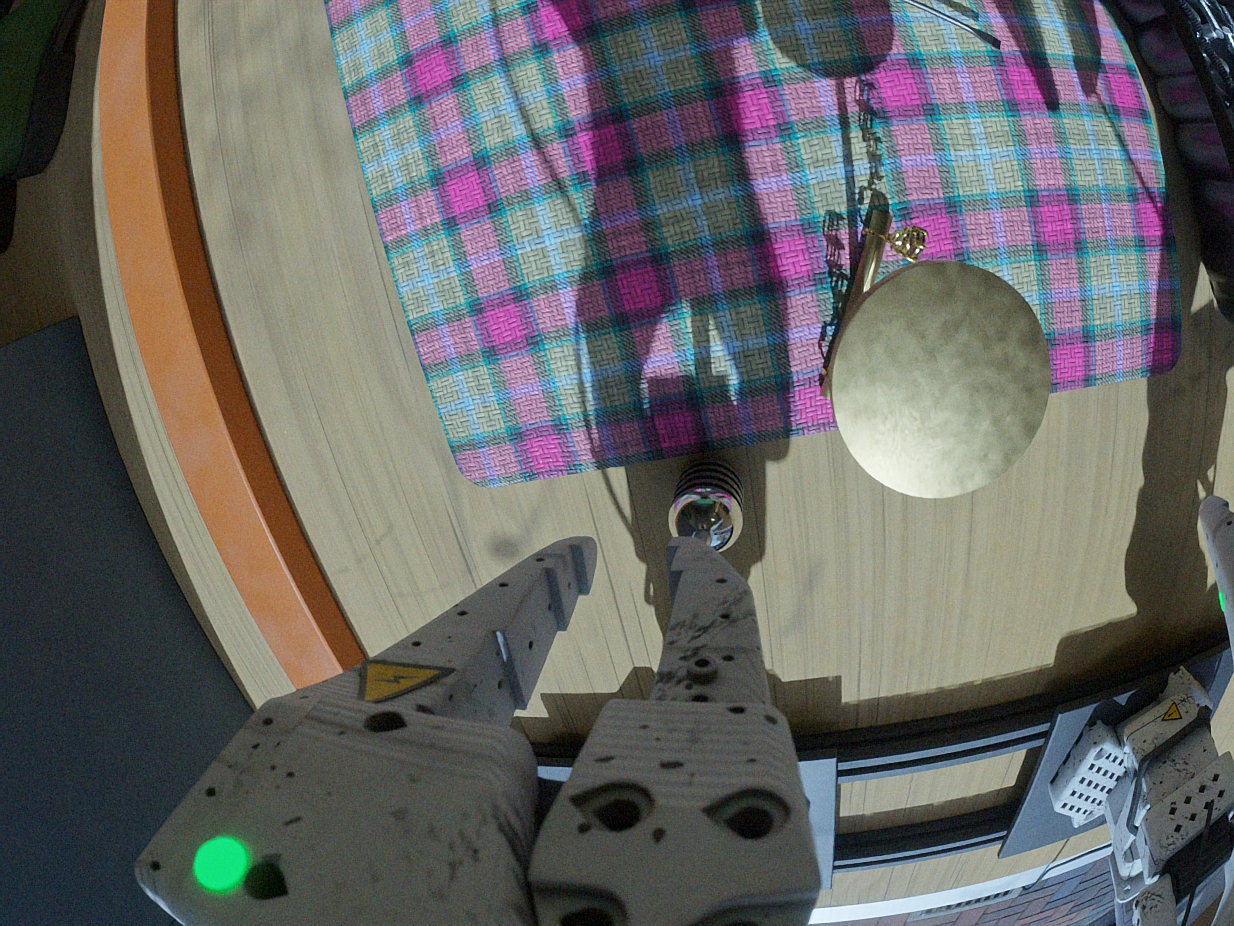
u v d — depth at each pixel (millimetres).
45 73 161
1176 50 75
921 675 232
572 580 111
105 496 281
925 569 211
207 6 169
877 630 227
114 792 229
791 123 158
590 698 276
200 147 201
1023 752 240
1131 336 153
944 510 200
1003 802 258
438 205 193
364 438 243
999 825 246
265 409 250
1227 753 100
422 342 216
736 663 72
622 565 240
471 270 200
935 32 132
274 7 168
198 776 304
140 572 302
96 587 264
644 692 267
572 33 159
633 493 225
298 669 293
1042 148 138
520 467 228
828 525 213
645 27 154
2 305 289
